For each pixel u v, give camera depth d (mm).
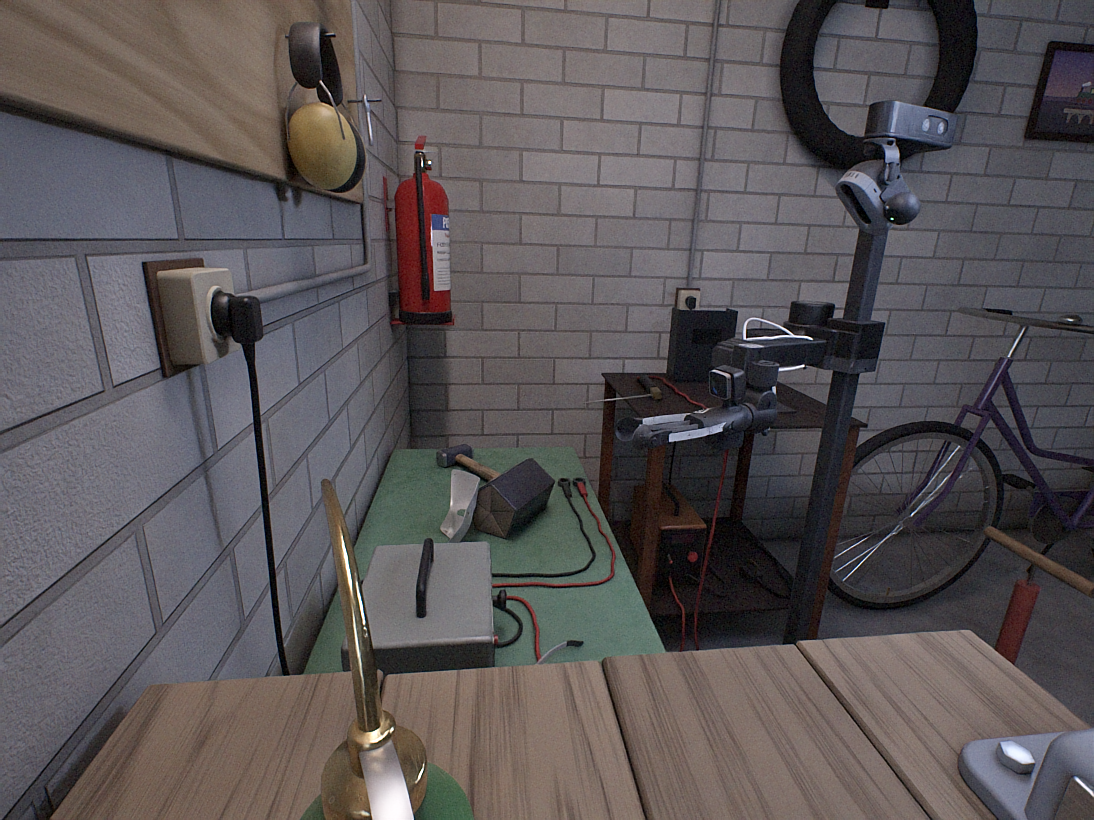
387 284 1528
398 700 385
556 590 941
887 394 2226
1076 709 1523
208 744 347
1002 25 1862
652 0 1706
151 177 429
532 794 322
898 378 2211
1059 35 1896
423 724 366
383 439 1447
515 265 1888
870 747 360
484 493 1091
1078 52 1912
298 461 771
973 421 2318
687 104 1808
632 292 1968
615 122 1796
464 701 386
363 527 1123
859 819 315
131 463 402
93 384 363
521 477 1146
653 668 421
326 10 865
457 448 1452
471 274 1878
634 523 1930
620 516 2233
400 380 1763
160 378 439
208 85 484
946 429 1721
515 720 372
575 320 1972
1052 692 1580
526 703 386
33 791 312
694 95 1802
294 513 753
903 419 2271
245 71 562
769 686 408
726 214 1930
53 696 327
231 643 560
